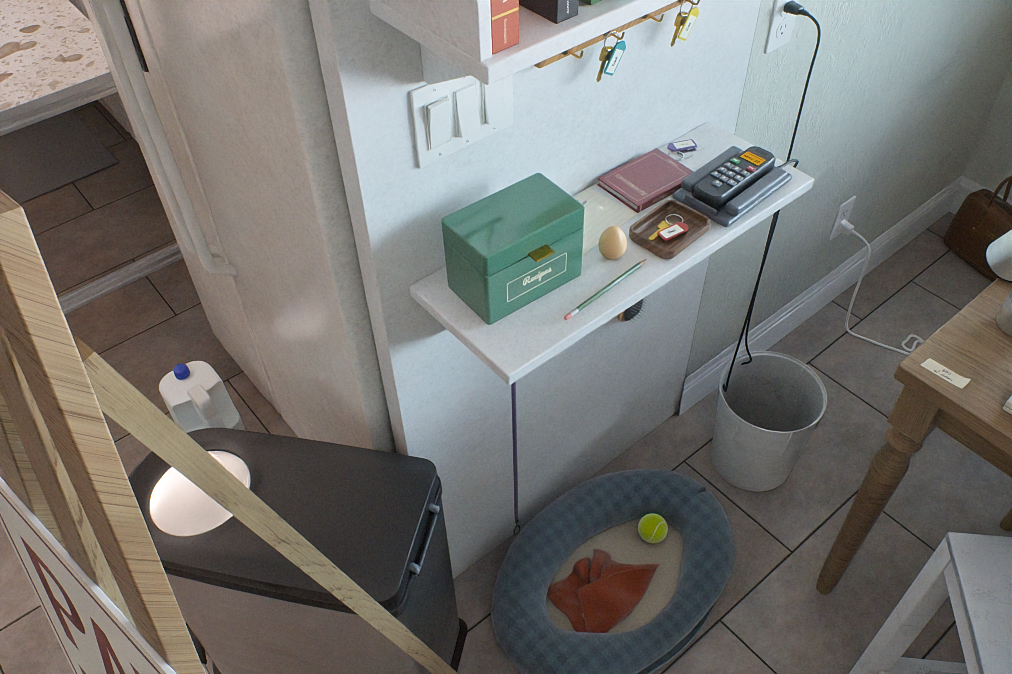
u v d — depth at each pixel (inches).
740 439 75.93
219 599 53.47
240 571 50.02
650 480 75.72
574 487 76.73
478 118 44.44
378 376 55.90
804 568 75.46
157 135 56.70
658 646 67.38
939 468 82.26
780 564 75.87
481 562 76.73
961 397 50.94
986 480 81.17
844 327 95.43
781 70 62.70
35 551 27.43
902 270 101.58
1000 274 45.68
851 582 74.42
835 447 84.29
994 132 99.77
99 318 99.48
